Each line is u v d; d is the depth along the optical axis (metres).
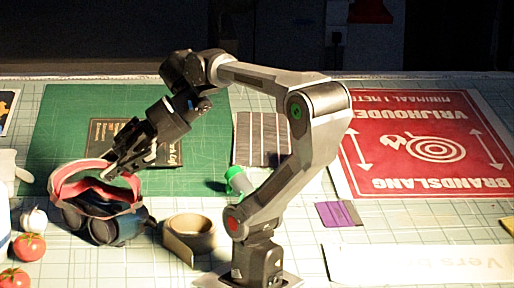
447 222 2.035
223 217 1.743
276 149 2.281
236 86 2.639
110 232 1.860
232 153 2.275
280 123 2.409
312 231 1.983
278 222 1.751
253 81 1.624
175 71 1.797
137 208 1.892
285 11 6.215
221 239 1.943
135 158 1.756
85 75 2.669
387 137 2.390
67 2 6.229
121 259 1.862
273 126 2.392
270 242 1.752
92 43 5.576
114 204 1.885
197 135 2.352
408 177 2.207
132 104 2.499
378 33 5.918
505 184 2.195
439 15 4.991
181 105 1.776
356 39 5.804
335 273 1.841
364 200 2.107
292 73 1.589
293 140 1.552
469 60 5.119
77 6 6.163
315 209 2.064
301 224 2.007
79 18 5.957
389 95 2.625
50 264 1.834
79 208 1.904
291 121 1.538
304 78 1.565
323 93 1.524
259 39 5.733
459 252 1.929
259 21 6.021
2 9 6.073
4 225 1.816
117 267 1.837
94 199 1.906
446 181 2.197
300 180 1.599
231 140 2.335
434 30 5.025
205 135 2.354
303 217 2.032
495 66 5.318
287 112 1.540
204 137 2.344
